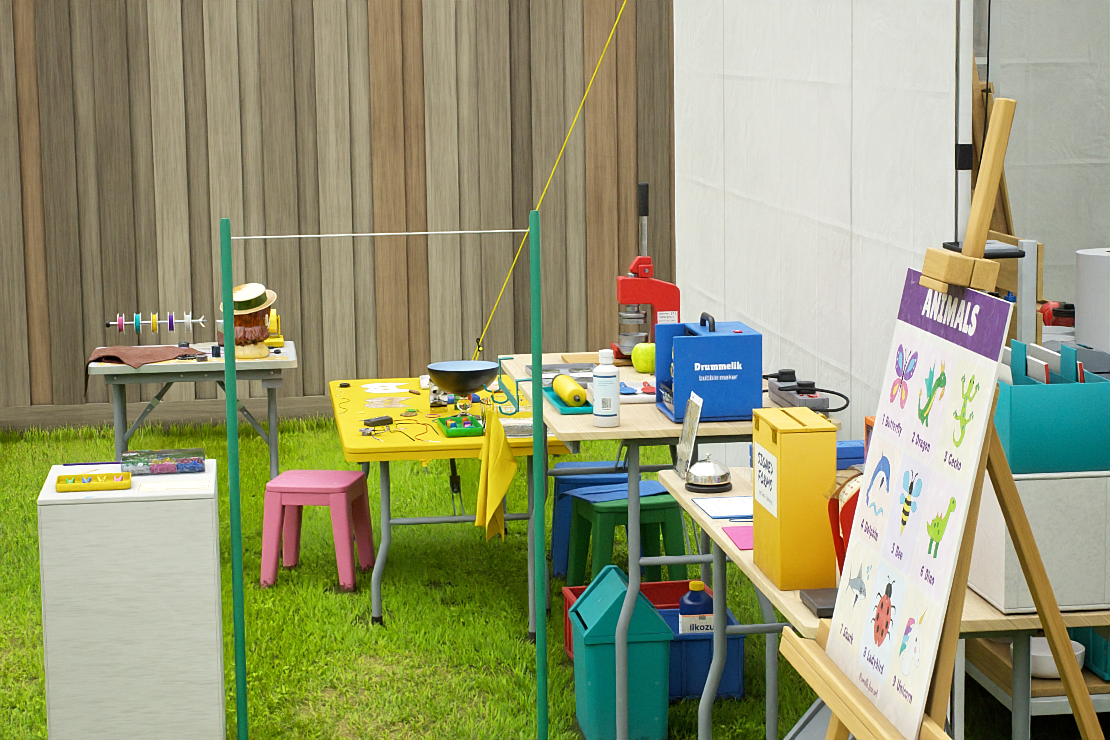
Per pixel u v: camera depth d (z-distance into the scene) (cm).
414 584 666.1
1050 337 569.0
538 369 482.6
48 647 477.2
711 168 696.9
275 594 659.7
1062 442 330.1
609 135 933.8
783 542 347.5
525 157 932.0
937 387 275.2
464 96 925.5
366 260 929.5
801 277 588.2
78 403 921.4
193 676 481.8
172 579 478.5
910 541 274.9
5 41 898.8
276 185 919.6
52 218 910.3
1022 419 328.9
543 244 936.4
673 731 531.2
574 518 652.4
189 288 920.8
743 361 495.9
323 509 778.0
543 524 487.5
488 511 598.2
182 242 918.0
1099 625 332.8
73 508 473.9
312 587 672.5
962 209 459.8
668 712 545.2
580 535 652.8
